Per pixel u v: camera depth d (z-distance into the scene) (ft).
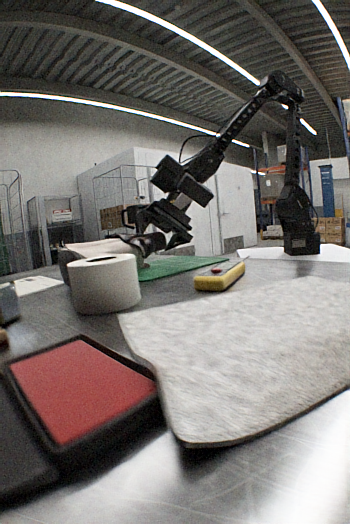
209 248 21.174
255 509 0.216
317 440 0.304
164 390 0.387
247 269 1.544
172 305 0.974
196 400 0.394
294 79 17.752
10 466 0.265
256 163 30.744
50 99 17.628
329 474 0.238
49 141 18.294
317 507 0.193
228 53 14.303
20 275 2.270
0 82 11.909
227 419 0.365
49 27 7.988
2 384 0.487
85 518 0.209
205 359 0.566
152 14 8.024
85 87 16.780
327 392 0.388
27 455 0.295
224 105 24.043
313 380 0.430
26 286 1.646
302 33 11.183
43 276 2.055
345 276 1.146
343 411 0.347
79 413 0.361
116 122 22.784
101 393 0.415
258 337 0.642
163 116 21.444
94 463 0.306
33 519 0.186
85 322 0.904
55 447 0.318
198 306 0.934
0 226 9.512
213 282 1.128
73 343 0.626
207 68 16.694
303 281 1.102
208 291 1.163
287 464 0.276
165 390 0.388
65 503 0.228
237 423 0.356
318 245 2.320
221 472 0.283
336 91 18.665
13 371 0.486
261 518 0.201
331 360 0.480
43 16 7.258
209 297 1.021
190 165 1.872
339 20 8.431
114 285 0.982
